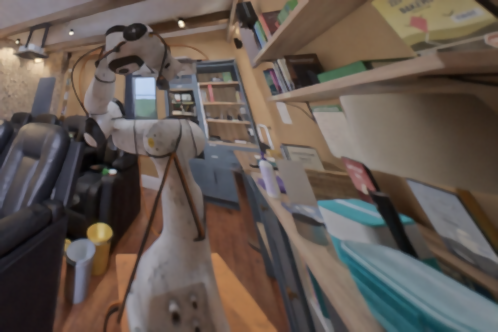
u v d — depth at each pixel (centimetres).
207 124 325.6
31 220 90.1
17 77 424.9
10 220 85.6
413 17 38.4
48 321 87.5
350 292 36.4
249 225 164.0
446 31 34.1
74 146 133.4
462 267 37.7
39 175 116.8
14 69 422.0
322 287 39.8
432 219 44.6
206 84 308.5
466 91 40.1
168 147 41.7
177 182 41.7
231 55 301.1
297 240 51.1
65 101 445.7
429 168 32.4
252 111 251.3
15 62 427.0
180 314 31.2
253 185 111.1
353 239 42.6
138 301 35.2
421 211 54.6
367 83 44.7
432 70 31.0
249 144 251.4
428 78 36.8
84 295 110.8
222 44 316.2
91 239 134.6
